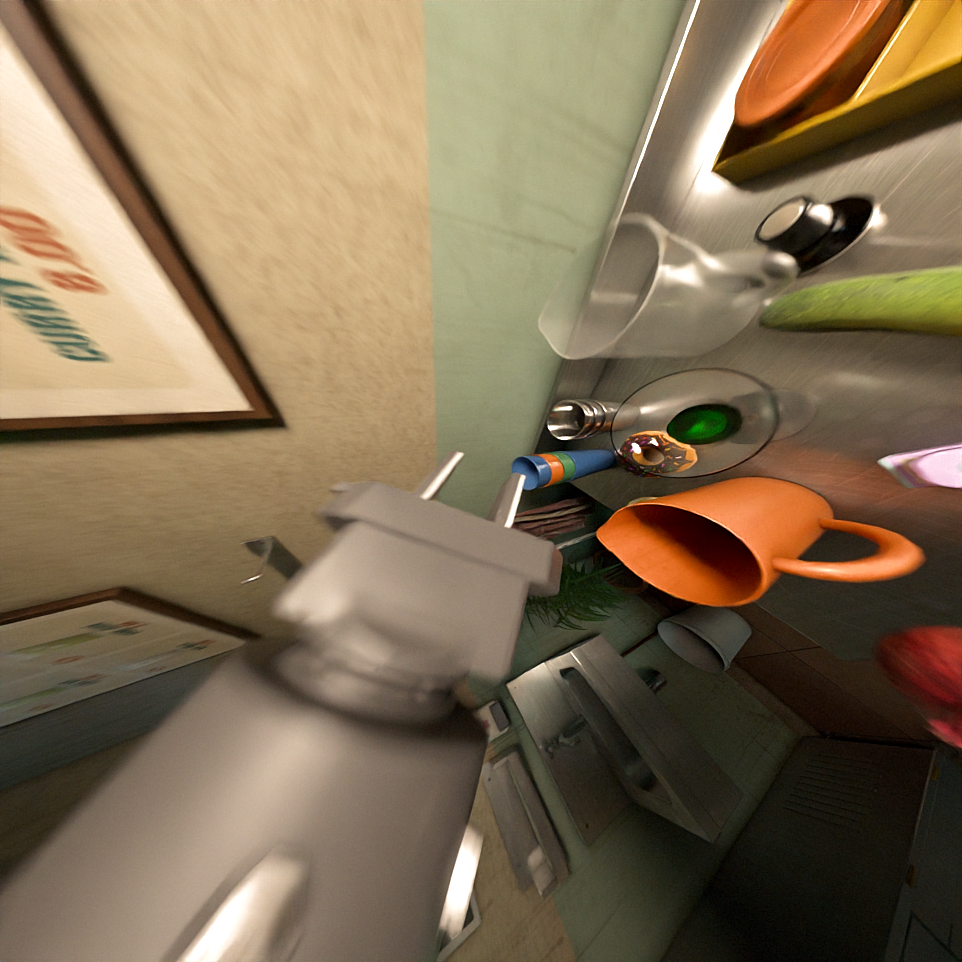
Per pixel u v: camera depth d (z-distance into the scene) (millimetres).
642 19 185
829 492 240
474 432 421
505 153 206
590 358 383
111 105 136
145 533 321
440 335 289
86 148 135
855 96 162
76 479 251
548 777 794
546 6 166
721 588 214
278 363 248
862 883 520
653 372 347
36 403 193
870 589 235
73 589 338
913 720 745
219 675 58
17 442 216
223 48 137
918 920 465
